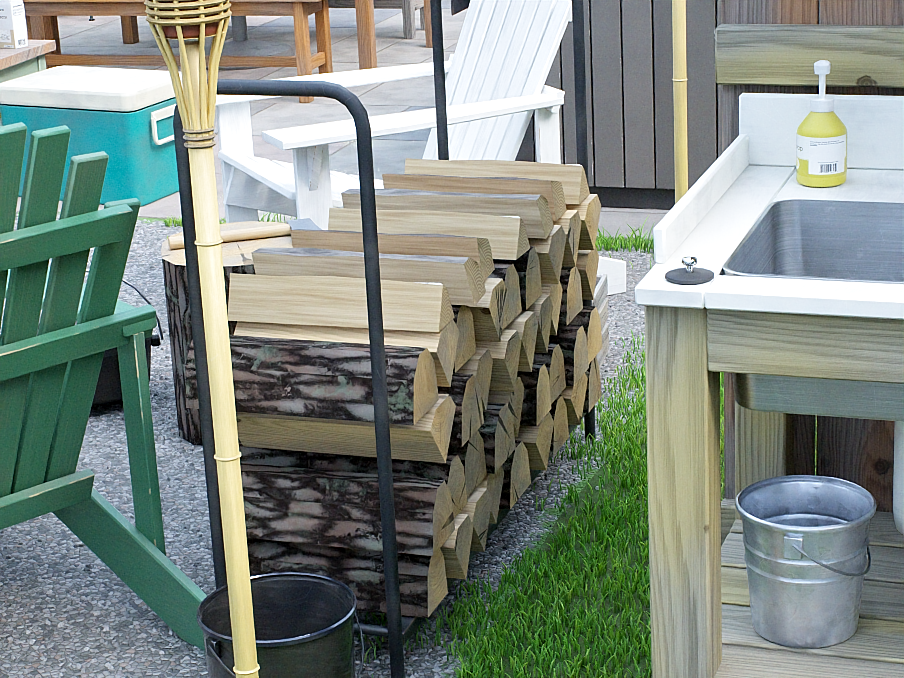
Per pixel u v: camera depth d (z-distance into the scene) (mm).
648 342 2553
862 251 2854
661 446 2592
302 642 3064
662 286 2504
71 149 6693
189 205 3221
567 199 4108
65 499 3676
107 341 3495
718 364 2532
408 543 3352
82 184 3271
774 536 2713
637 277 5627
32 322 3383
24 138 3127
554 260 3933
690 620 2655
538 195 3849
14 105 6760
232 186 5511
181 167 3202
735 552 3075
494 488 3731
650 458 2602
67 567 3938
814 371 2493
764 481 2851
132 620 3699
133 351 3533
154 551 3625
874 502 2754
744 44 3045
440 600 3447
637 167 6275
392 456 3441
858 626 2821
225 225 4718
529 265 3822
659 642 2680
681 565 2635
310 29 9932
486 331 3629
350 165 7096
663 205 6307
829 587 2726
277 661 3072
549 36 5242
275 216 6459
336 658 3123
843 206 2847
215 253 2725
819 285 2476
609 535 3932
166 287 4484
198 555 3963
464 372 3587
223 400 2787
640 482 4149
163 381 4973
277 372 3323
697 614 2649
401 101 8124
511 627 3594
